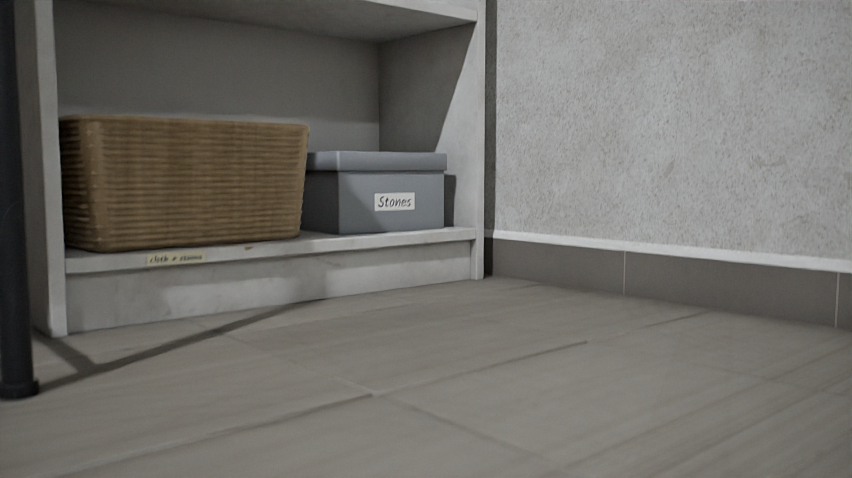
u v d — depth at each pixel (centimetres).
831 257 88.8
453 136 128.9
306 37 133.1
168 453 49.3
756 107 94.7
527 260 125.2
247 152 99.1
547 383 65.4
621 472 46.2
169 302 92.9
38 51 79.8
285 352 76.6
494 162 131.1
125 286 89.2
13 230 59.7
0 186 59.1
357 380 66.4
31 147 84.4
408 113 138.0
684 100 102.3
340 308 100.8
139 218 90.4
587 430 53.6
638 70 107.6
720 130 98.6
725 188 98.5
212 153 95.7
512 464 47.4
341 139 139.7
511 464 47.4
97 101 110.5
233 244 99.6
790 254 92.5
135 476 45.6
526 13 123.3
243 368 70.5
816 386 64.6
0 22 58.1
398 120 140.4
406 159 119.6
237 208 99.4
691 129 101.8
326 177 115.5
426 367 70.7
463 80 126.1
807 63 89.6
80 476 45.6
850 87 86.1
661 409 58.3
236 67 124.7
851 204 86.8
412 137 137.5
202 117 121.4
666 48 103.9
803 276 90.5
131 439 51.8
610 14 110.6
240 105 125.6
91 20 109.1
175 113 118.4
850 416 56.6
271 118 129.7
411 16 118.6
